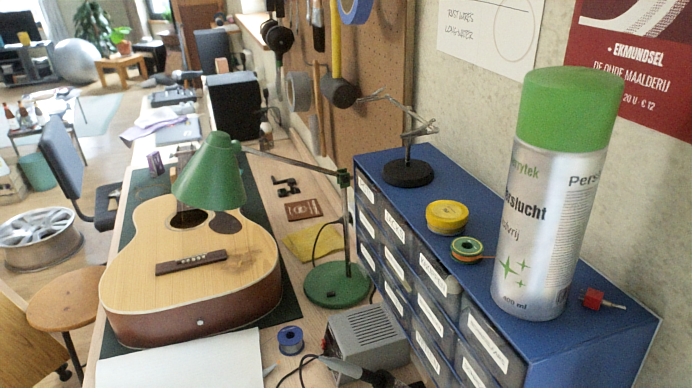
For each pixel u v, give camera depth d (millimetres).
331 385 862
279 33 1302
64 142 2185
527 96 317
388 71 787
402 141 794
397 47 733
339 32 896
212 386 867
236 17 2759
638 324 384
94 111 5177
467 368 466
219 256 1031
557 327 385
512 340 375
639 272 404
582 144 307
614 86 293
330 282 1081
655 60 349
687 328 371
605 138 311
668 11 332
